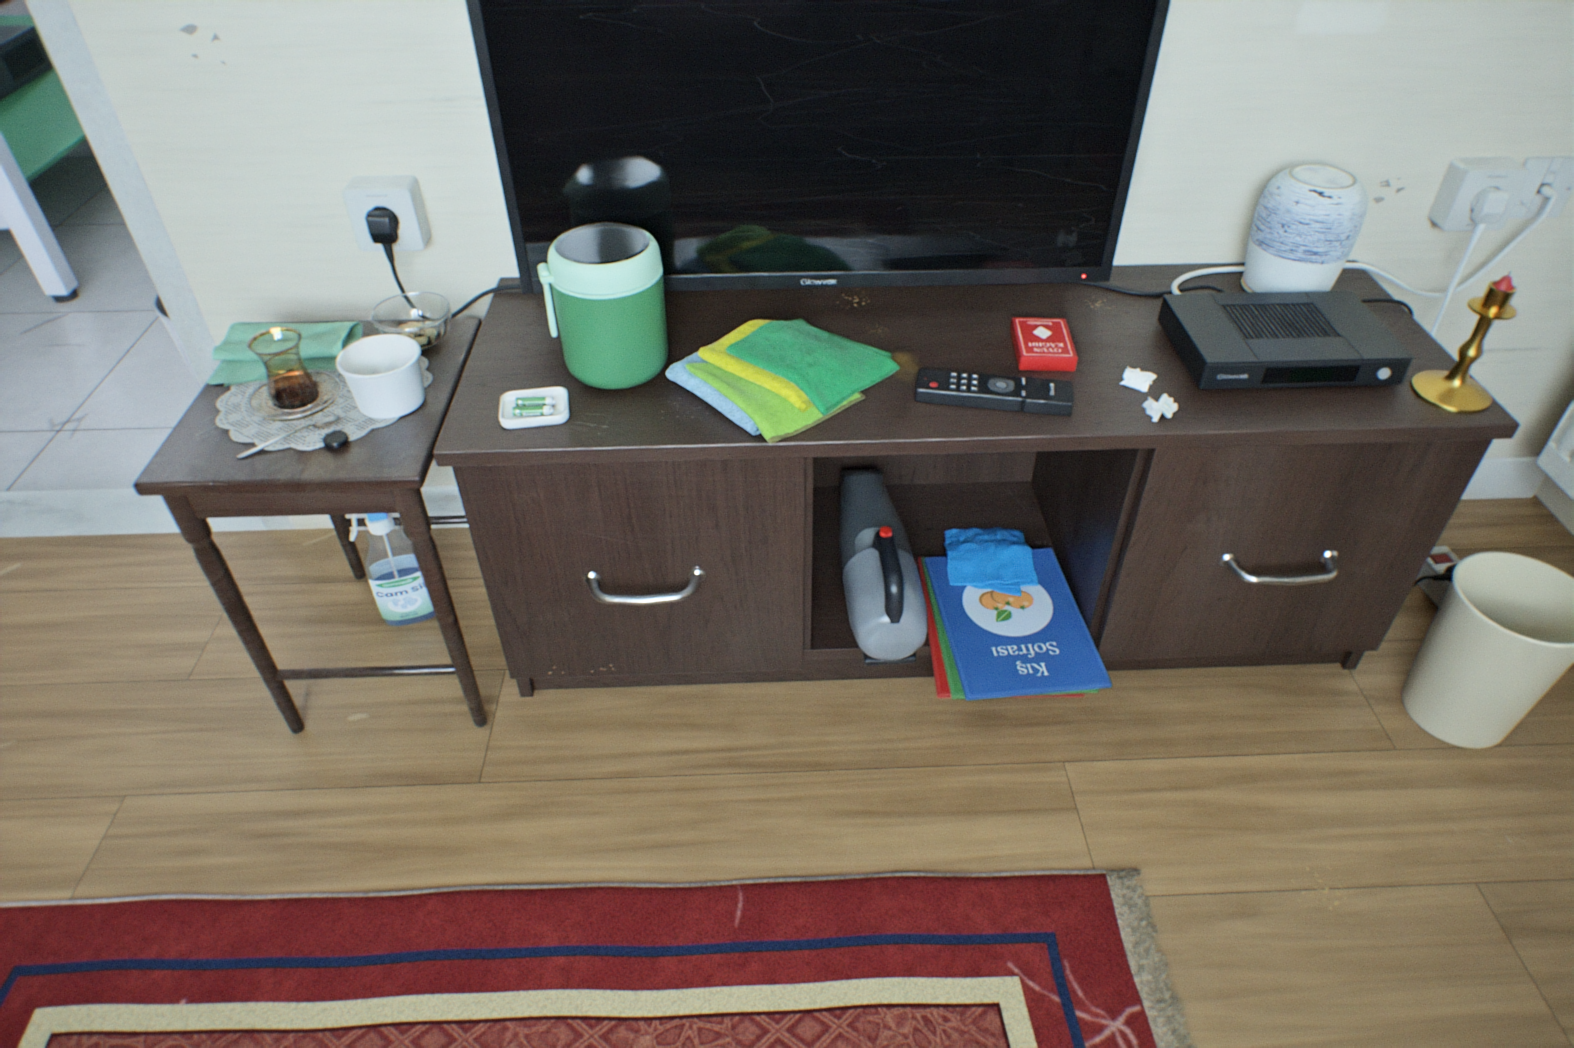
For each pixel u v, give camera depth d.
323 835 1.242
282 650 1.471
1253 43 1.239
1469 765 1.321
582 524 1.180
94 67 1.200
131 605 1.540
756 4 1.048
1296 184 1.249
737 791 1.290
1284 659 1.442
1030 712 1.386
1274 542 1.246
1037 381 1.158
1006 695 1.289
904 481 1.635
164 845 1.232
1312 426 1.124
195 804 1.276
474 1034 1.059
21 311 2.221
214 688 1.418
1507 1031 1.067
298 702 1.399
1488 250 1.435
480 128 1.265
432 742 1.348
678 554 1.217
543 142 1.130
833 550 1.519
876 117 1.128
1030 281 1.265
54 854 1.223
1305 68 1.261
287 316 1.422
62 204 2.647
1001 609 1.397
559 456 1.100
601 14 1.047
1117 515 1.244
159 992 1.092
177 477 1.071
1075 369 1.213
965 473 1.630
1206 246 1.413
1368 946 1.137
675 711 1.387
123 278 2.337
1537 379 1.585
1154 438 1.118
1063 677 1.305
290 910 1.163
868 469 1.559
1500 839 1.239
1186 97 1.278
